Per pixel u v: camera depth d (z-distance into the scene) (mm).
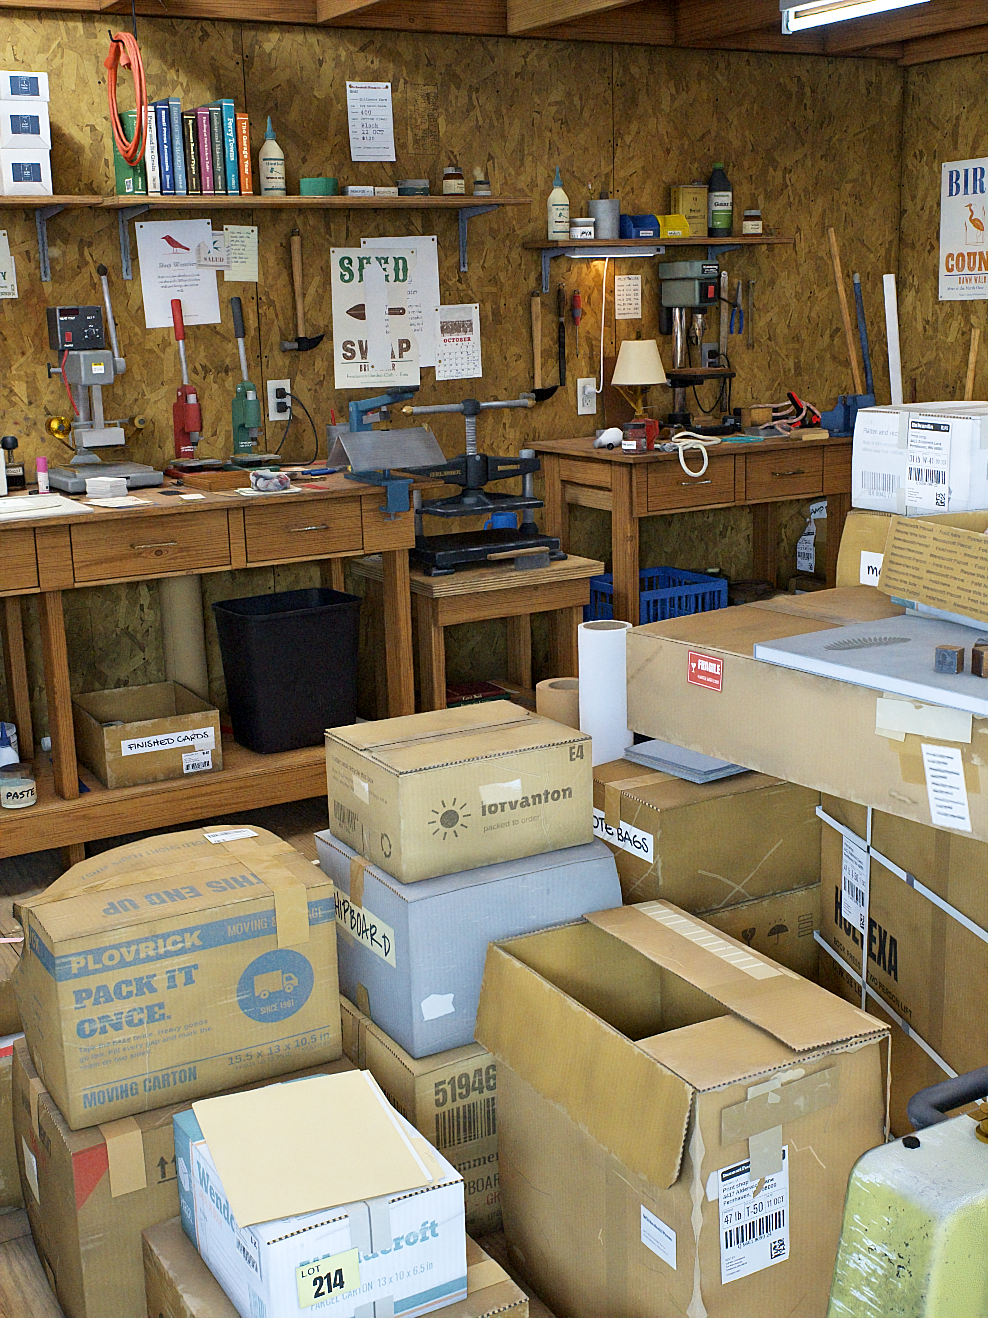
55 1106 2163
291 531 3993
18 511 3702
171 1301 1937
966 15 4802
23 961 2269
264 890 2176
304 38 4476
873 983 2494
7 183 3944
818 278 5549
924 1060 2334
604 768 2816
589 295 5095
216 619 4269
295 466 4562
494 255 4899
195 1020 2142
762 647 2234
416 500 4561
